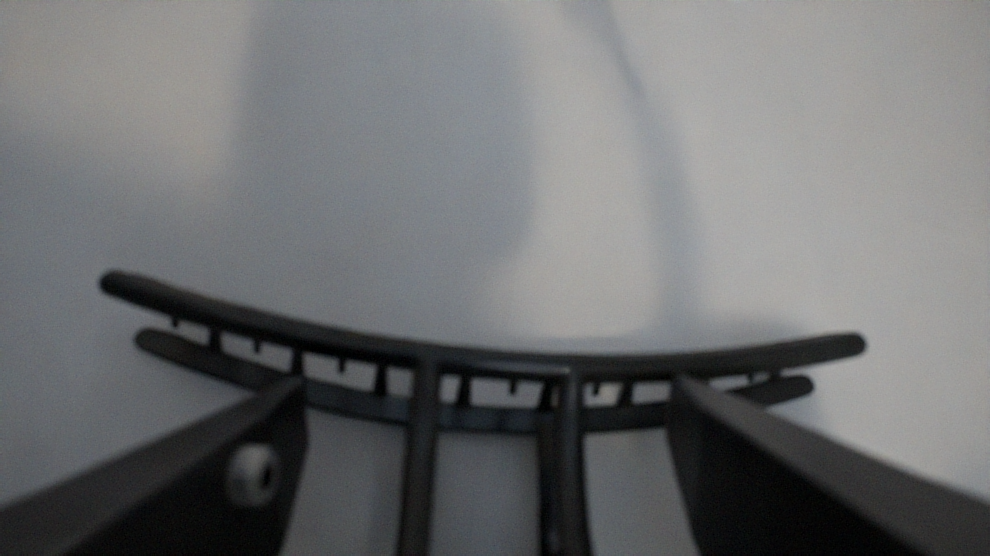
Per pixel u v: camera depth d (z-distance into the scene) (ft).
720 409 0.262
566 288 0.396
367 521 0.338
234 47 0.432
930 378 0.401
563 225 0.411
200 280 0.374
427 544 0.260
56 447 0.335
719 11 0.489
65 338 0.354
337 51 0.439
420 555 0.254
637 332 0.391
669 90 0.458
